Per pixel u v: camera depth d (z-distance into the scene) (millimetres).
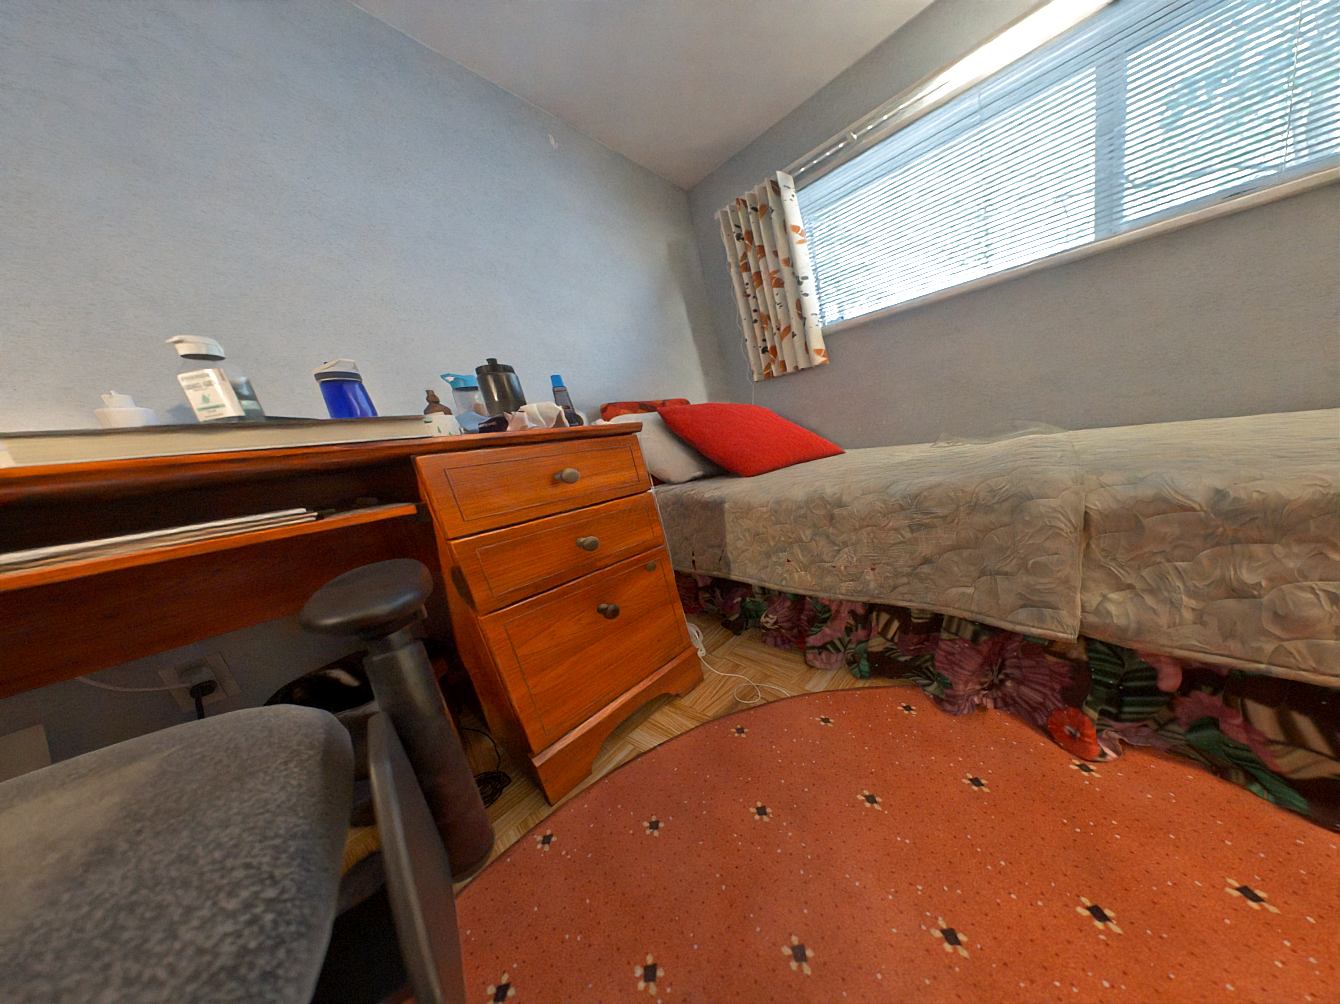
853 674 783
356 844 564
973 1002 332
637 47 1186
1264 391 1011
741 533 947
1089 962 346
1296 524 427
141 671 643
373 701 555
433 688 329
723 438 1235
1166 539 493
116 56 730
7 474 277
